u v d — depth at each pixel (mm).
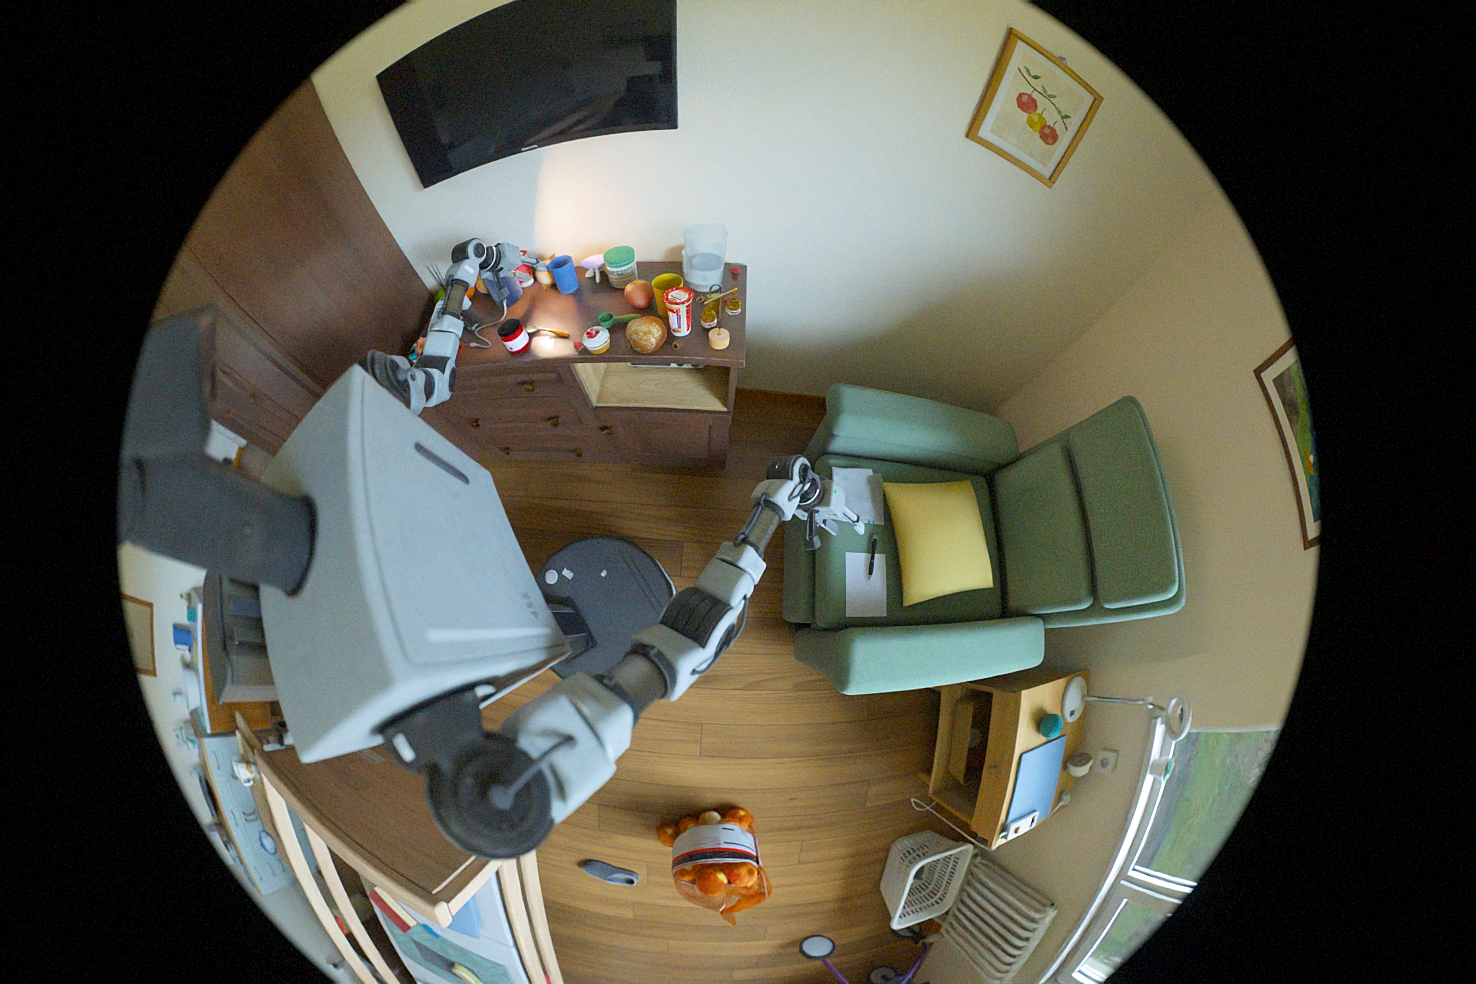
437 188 478
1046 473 734
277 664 104
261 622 114
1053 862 450
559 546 1361
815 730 1189
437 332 494
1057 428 981
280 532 103
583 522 1393
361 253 467
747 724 1193
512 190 572
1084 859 327
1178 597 305
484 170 482
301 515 125
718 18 183
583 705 257
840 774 1132
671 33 203
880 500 958
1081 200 314
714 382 1040
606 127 418
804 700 1225
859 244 757
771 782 1123
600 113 380
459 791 134
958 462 986
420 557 193
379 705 115
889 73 254
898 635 702
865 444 959
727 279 847
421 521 214
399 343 771
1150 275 331
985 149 348
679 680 359
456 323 525
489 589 272
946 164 438
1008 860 669
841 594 883
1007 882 557
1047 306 722
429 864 388
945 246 679
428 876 344
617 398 1013
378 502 168
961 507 862
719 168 582
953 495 880
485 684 229
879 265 812
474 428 1104
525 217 670
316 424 160
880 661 680
